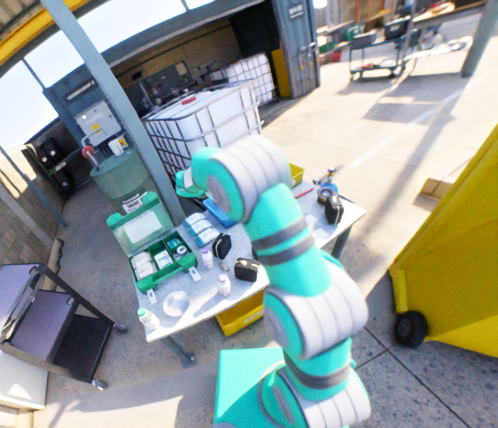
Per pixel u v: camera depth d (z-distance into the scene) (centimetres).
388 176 79.2
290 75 234.0
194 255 83.7
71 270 281.6
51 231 409.6
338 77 211.0
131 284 198.4
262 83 274.9
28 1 138.8
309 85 240.2
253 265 60.2
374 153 97.0
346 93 169.9
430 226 31.9
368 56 187.6
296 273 15.1
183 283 84.6
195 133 145.4
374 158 95.1
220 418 30.6
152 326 73.0
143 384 115.1
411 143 72.7
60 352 155.5
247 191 18.2
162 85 443.3
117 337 159.3
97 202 417.0
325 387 12.1
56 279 118.6
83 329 163.3
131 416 99.9
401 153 76.9
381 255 62.9
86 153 190.0
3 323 85.4
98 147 326.6
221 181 20.7
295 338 13.6
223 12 187.3
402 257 46.3
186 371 106.6
